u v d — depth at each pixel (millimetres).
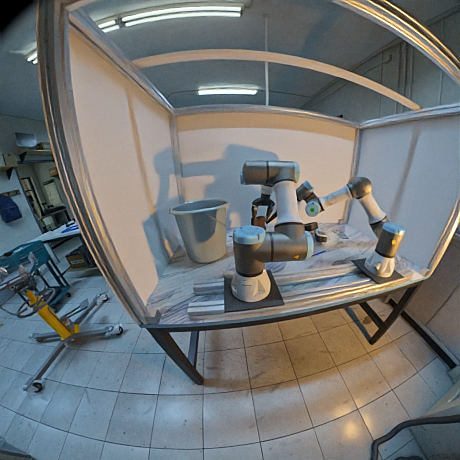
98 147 264
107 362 816
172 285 591
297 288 572
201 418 625
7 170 938
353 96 1588
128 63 245
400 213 737
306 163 992
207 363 924
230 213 1111
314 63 340
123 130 347
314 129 867
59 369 658
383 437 437
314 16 666
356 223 1144
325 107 2254
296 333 1128
